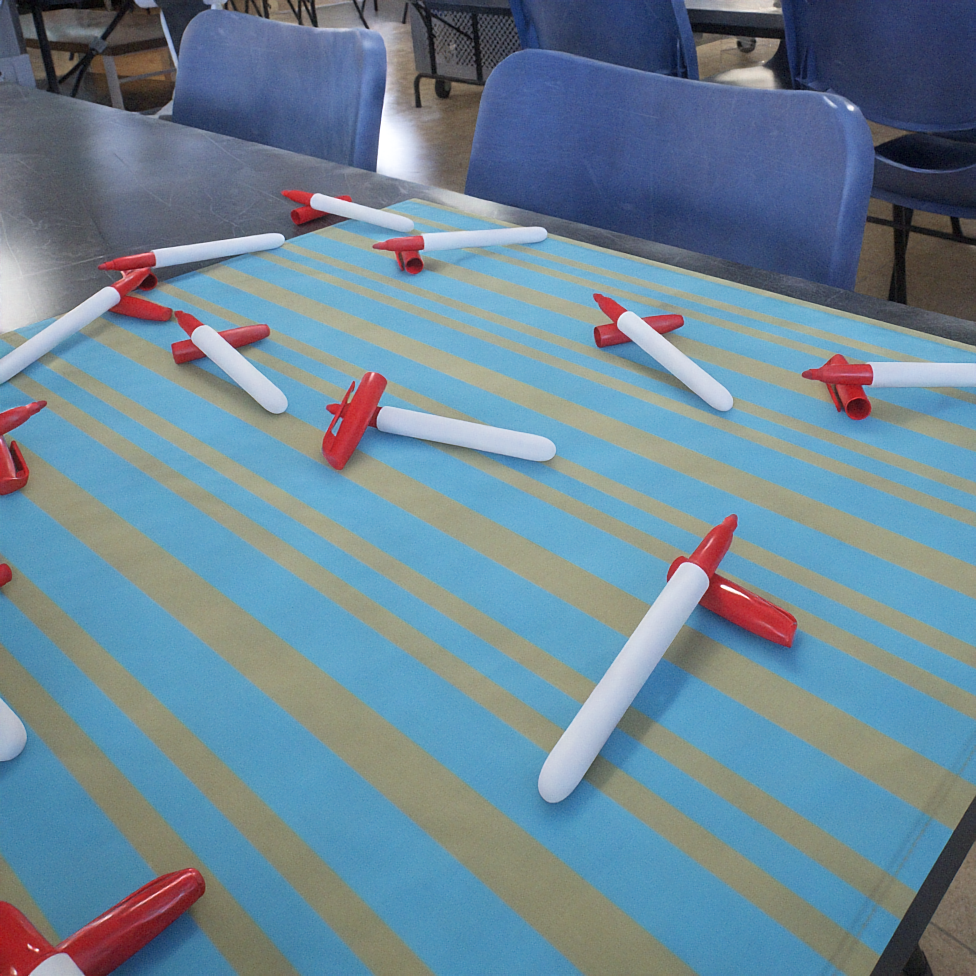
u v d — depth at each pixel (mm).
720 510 434
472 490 457
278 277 709
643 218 922
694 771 315
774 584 390
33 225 845
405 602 391
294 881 290
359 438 485
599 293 655
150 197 903
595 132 961
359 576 407
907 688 341
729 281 663
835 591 385
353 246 759
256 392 533
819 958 264
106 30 3271
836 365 500
